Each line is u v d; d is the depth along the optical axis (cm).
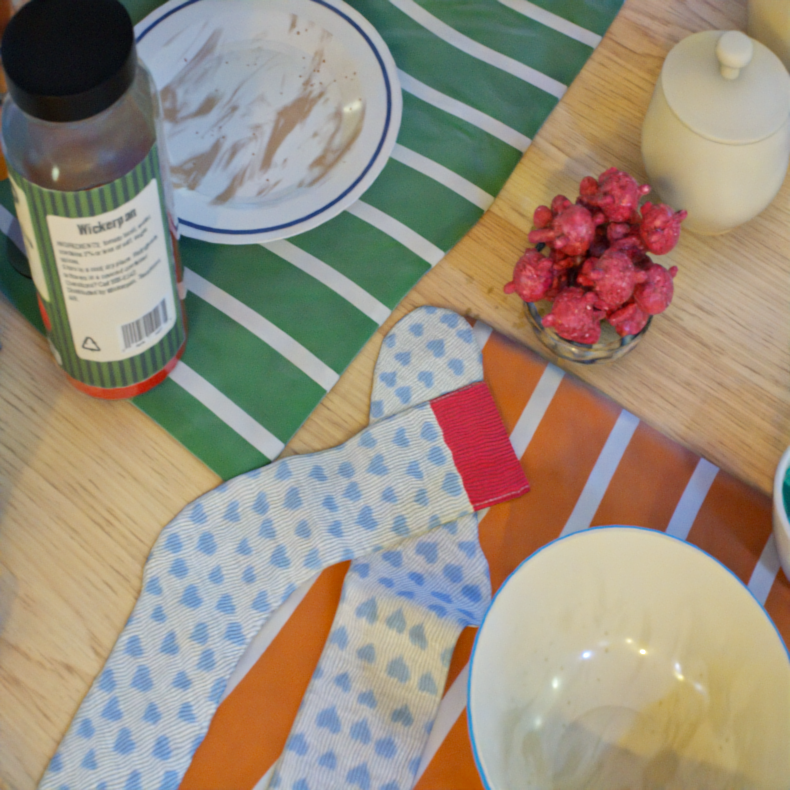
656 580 66.7
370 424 77.5
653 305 76.6
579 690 67.9
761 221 86.3
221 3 93.8
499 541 73.7
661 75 82.0
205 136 88.7
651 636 67.8
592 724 67.5
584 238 78.1
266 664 69.8
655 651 67.8
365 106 88.7
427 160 88.4
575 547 66.0
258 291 82.7
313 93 90.9
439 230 85.2
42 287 73.5
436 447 76.0
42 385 79.2
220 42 93.1
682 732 66.9
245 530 73.8
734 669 65.2
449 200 86.6
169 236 73.5
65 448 77.0
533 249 78.9
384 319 81.7
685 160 80.9
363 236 85.0
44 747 67.7
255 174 87.0
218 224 83.2
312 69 92.1
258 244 84.7
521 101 91.3
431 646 68.2
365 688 68.8
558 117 91.0
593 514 74.6
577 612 67.4
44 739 67.9
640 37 95.2
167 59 91.5
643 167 88.7
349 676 69.1
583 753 66.7
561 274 79.5
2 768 67.1
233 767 66.9
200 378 79.2
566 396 78.7
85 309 72.8
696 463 76.3
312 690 68.7
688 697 67.1
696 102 80.3
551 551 65.5
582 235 78.0
